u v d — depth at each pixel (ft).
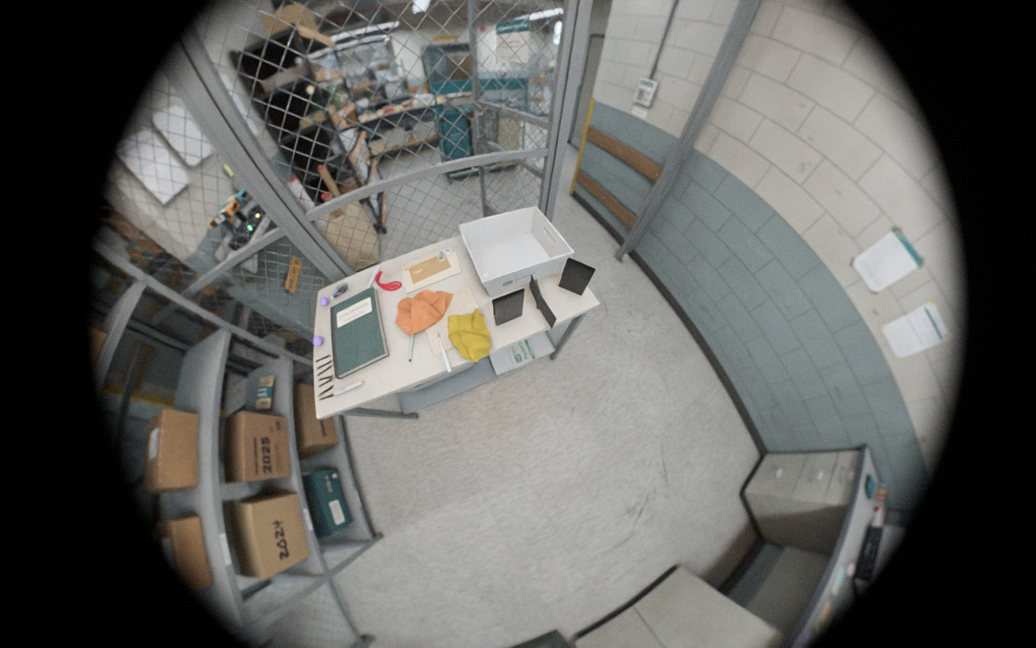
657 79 3.095
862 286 1.254
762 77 1.429
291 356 2.646
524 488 3.389
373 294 2.205
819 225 1.736
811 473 1.768
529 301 2.413
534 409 4.222
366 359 1.821
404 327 2.088
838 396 1.721
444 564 2.410
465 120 6.423
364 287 2.349
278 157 2.731
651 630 1.176
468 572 2.377
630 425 4.107
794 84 1.076
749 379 3.797
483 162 2.274
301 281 3.429
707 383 4.634
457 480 3.359
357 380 1.782
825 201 1.513
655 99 3.454
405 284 2.393
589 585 2.296
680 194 4.225
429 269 2.521
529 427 4.026
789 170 1.874
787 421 2.811
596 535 2.894
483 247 2.782
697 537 2.643
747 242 3.160
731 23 1.051
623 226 6.522
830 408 1.860
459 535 2.780
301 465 2.598
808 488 1.589
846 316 1.578
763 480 2.687
